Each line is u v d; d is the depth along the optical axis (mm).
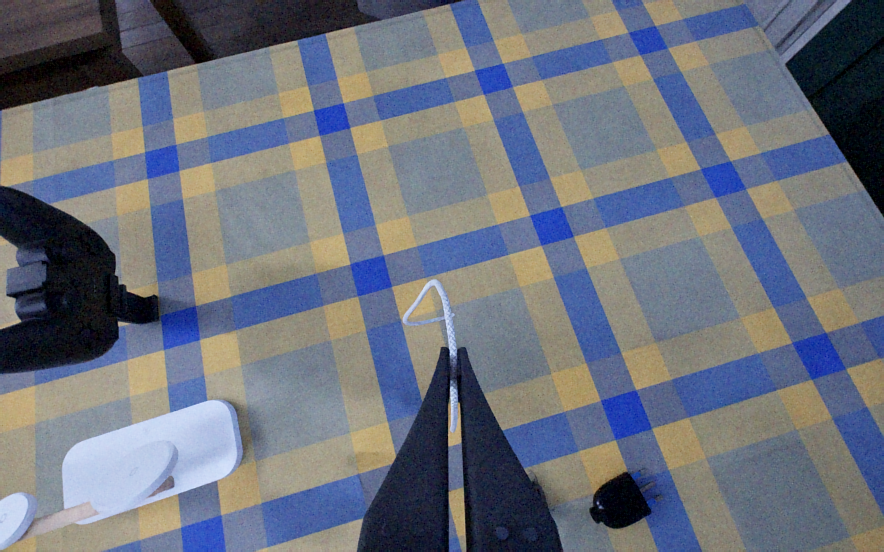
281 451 401
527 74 519
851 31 919
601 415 404
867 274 439
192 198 479
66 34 593
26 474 399
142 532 383
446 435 150
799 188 468
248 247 461
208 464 386
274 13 1528
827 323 425
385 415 408
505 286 442
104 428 410
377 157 489
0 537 287
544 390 412
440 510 120
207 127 506
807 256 445
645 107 502
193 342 432
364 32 542
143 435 395
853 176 471
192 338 433
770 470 388
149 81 527
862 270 440
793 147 483
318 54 533
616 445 396
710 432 398
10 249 465
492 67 523
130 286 450
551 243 455
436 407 163
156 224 471
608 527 377
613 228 459
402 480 129
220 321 438
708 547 371
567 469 391
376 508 120
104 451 391
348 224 466
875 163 957
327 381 418
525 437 400
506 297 439
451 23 544
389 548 109
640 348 421
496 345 425
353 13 1521
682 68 517
